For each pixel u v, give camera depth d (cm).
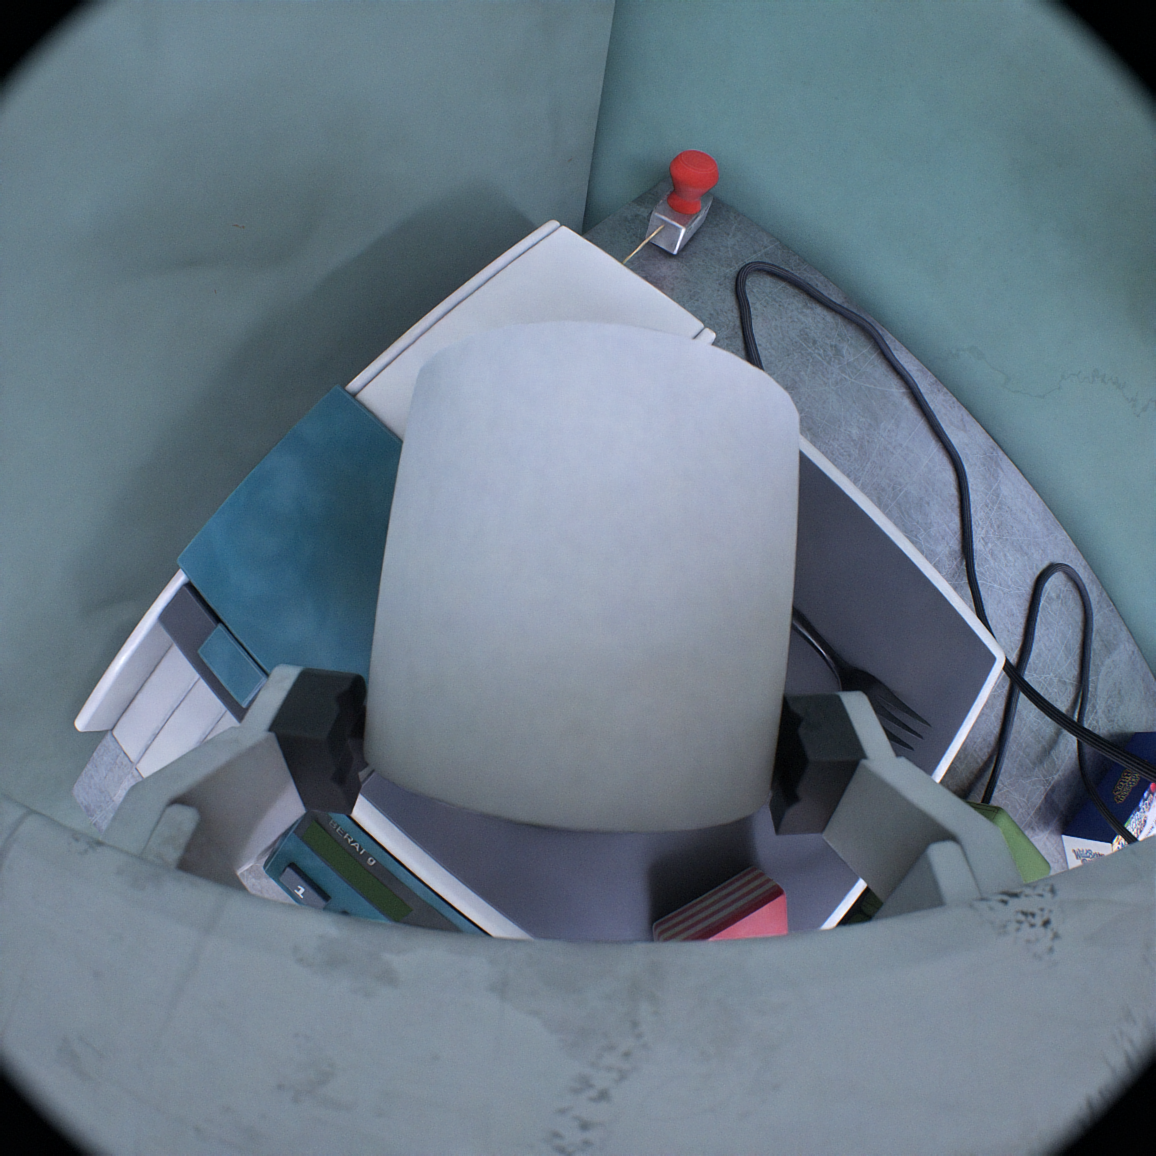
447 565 7.1
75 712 32.1
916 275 32.6
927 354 37.4
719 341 36.7
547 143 33.1
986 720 33.5
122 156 12.5
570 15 22.8
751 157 34.1
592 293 25.4
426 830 21.6
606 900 21.5
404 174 26.3
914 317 35.7
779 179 34.2
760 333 37.1
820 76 24.4
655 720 6.6
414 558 7.6
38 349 15.2
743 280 37.1
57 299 14.5
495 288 25.1
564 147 34.8
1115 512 31.2
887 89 22.0
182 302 21.0
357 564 22.0
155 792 6.1
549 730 6.5
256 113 16.0
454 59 21.1
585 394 6.9
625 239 37.8
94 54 7.8
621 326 6.9
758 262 37.5
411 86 20.9
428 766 6.9
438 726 6.9
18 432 16.6
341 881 23.6
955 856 5.8
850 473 35.7
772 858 22.3
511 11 20.1
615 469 6.7
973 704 24.1
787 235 38.4
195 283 20.8
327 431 22.9
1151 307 18.6
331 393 23.2
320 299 29.3
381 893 22.9
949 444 36.3
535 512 6.8
